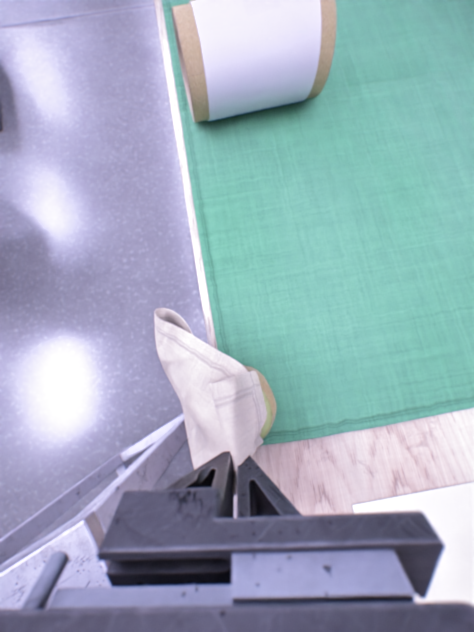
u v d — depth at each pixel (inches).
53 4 58.00
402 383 7.44
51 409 41.69
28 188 49.30
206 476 3.97
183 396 6.79
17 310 44.84
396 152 8.92
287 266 8.15
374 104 9.28
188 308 44.54
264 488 3.97
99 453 40.37
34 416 41.51
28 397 42.08
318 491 7.03
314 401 7.38
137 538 2.58
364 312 7.82
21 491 39.49
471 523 6.82
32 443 40.76
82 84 53.75
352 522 2.53
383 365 7.53
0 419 41.49
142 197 48.66
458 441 7.22
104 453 40.36
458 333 7.73
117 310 44.63
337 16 10.08
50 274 46.00
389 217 8.46
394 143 8.99
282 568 2.32
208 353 6.18
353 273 8.05
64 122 52.03
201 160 8.96
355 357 7.58
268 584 2.22
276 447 7.25
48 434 40.98
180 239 46.97
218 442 5.67
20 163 50.36
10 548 17.73
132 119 51.97
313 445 7.25
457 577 6.59
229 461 4.29
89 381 42.44
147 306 44.70
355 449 7.22
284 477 7.10
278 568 2.32
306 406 7.36
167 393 41.94
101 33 56.26
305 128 9.07
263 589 2.20
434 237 8.32
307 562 2.34
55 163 50.27
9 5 58.10
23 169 50.10
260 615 1.98
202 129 9.19
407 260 8.18
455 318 7.82
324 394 7.44
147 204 48.37
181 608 2.06
